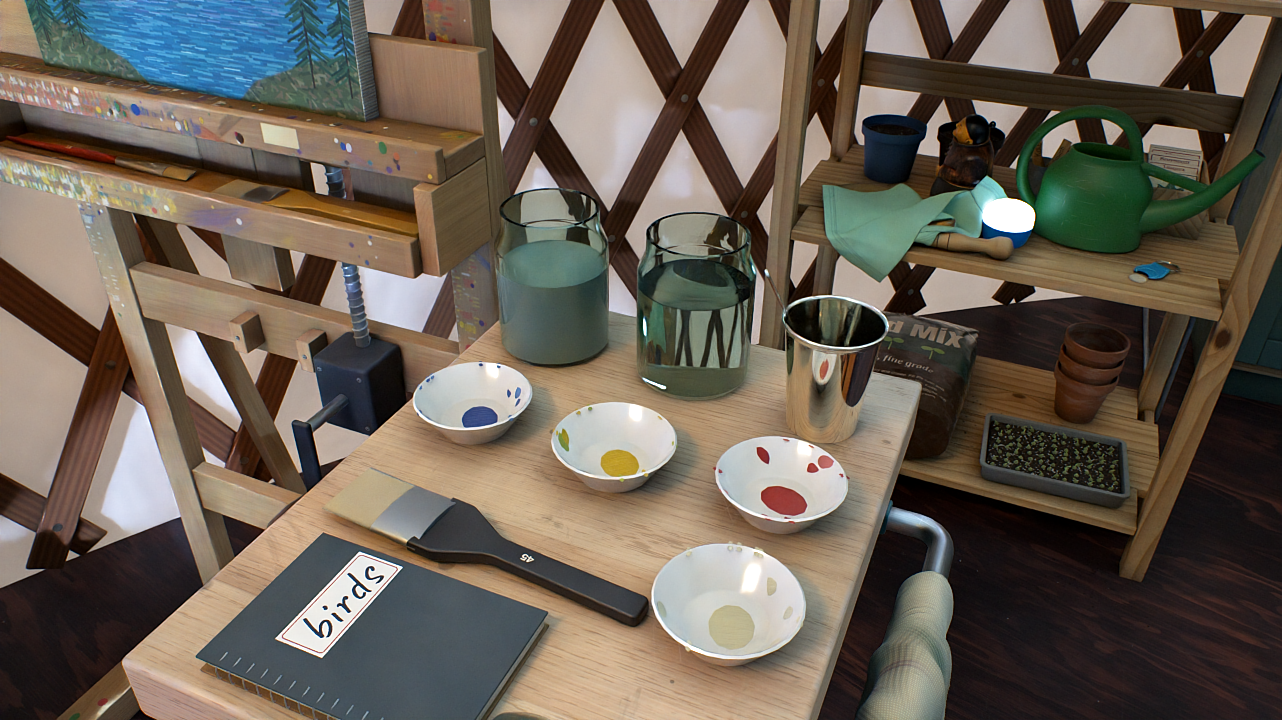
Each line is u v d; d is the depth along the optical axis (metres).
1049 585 1.618
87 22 0.934
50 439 1.539
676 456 0.649
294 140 0.829
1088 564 1.660
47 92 0.926
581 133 1.804
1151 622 1.552
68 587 1.587
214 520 1.427
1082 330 1.801
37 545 1.565
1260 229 1.281
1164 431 1.984
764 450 0.627
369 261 0.833
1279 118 1.965
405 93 0.848
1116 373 1.739
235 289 1.144
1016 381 1.935
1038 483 1.637
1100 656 1.493
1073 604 1.583
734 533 0.587
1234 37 2.153
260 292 1.139
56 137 1.069
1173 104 1.624
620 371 0.735
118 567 1.626
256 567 0.558
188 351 1.614
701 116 1.867
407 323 1.823
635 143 1.867
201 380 1.651
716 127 1.923
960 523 1.743
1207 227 1.587
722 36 1.786
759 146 1.986
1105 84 1.650
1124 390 1.913
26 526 1.550
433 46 0.814
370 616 0.513
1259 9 1.162
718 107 1.901
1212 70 2.188
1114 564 1.661
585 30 1.668
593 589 0.534
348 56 0.829
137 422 1.616
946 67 1.740
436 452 0.650
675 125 1.841
